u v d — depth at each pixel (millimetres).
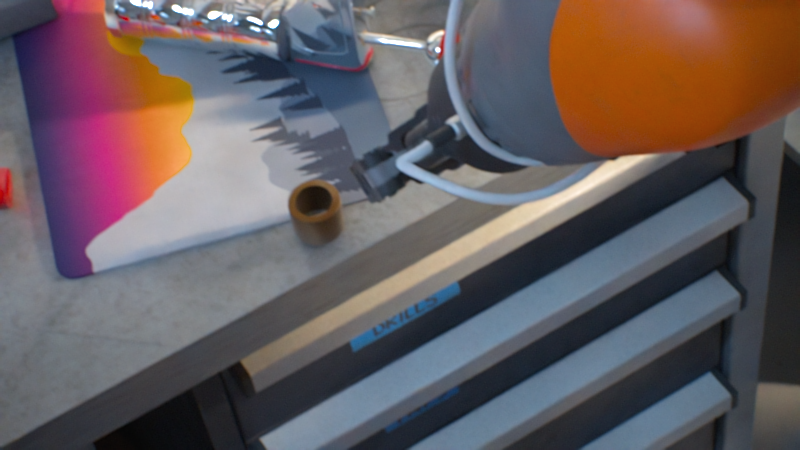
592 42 683
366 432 1345
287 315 1138
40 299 1137
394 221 1147
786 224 2178
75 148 1215
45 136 1225
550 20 696
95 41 1280
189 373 1123
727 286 1541
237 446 1324
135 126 1222
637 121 699
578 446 1642
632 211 1406
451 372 1355
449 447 1466
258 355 1219
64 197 1187
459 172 1168
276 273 1130
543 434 1586
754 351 1685
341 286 1149
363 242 1138
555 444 1613
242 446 1327
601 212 1381
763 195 1485
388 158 902
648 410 1667
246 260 1139
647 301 1522
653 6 663
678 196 1429
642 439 1648
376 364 1352
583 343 1516
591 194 1290
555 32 696
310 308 1147
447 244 1184
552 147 783
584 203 1293
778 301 2107
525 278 1386
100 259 1149
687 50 660
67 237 1164
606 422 1639
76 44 1280
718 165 1430
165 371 1107
